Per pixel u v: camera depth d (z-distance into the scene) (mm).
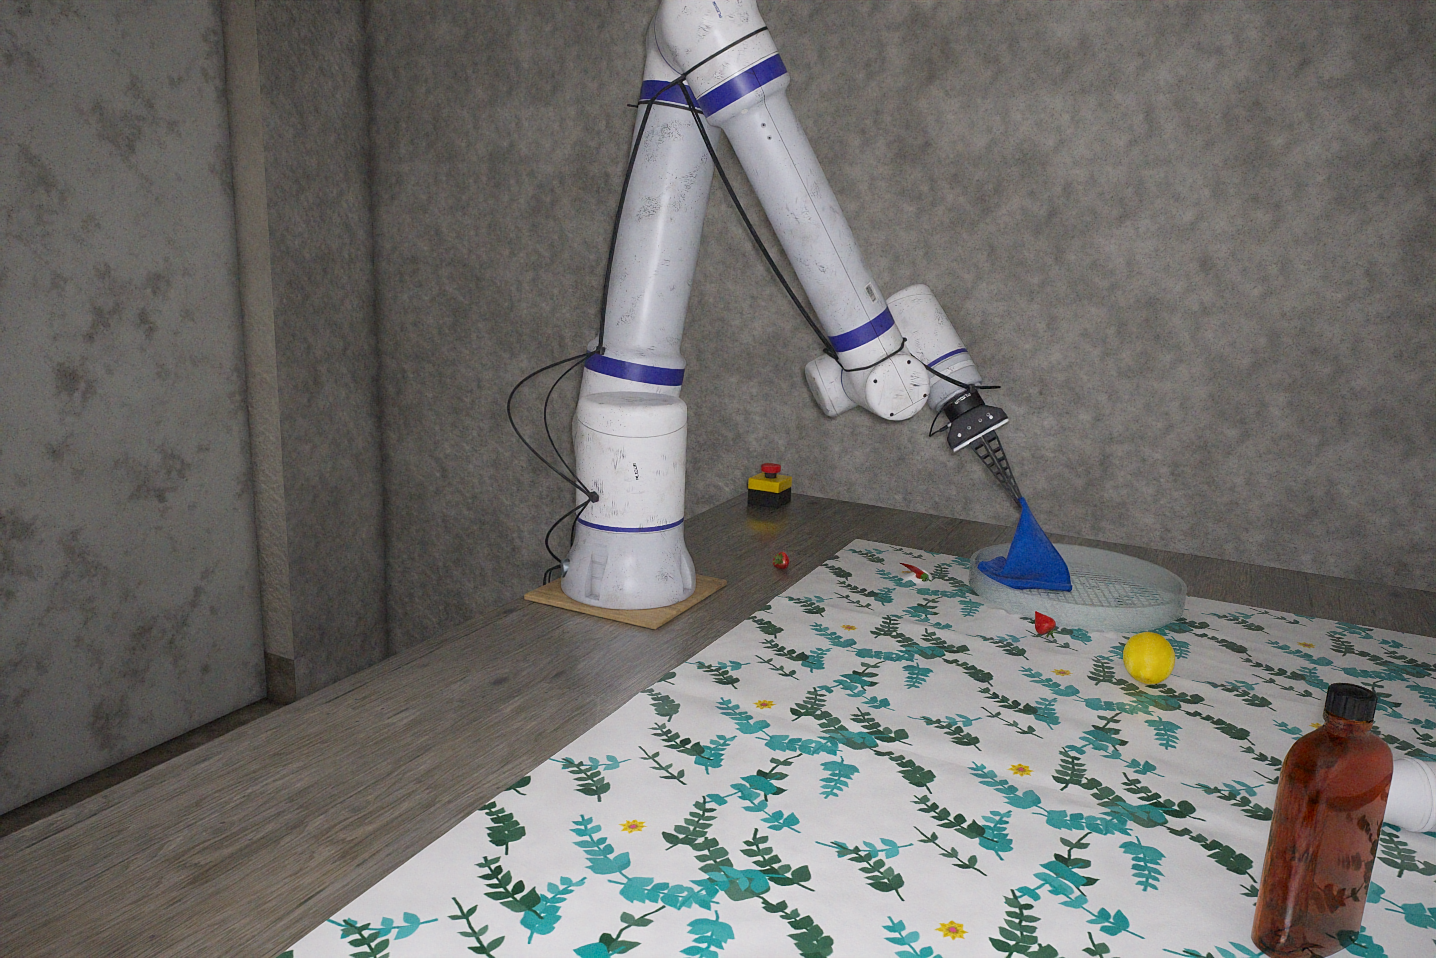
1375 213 1973
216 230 2785
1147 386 2215
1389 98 1929
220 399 2869
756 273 2575
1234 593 1637
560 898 816
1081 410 2286
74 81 2400
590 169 2733
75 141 2421
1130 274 2188
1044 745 1102
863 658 1316
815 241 1434
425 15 2878
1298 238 2038
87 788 2629
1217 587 1663
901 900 832
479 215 2924
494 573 3155
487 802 951
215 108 2732
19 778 2512
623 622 1407
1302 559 2143
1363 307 2011
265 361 2883
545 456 2981
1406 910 844
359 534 3238
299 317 2914
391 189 3051
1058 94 2185
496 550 3133
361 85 2997
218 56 2719
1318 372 2066
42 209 2376
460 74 2862
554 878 841
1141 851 914
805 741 1086
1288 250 2049
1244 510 2175
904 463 2495
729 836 911
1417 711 1227
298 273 2889
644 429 1393
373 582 3323
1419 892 868
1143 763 1073
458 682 1199
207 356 2814
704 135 1499
